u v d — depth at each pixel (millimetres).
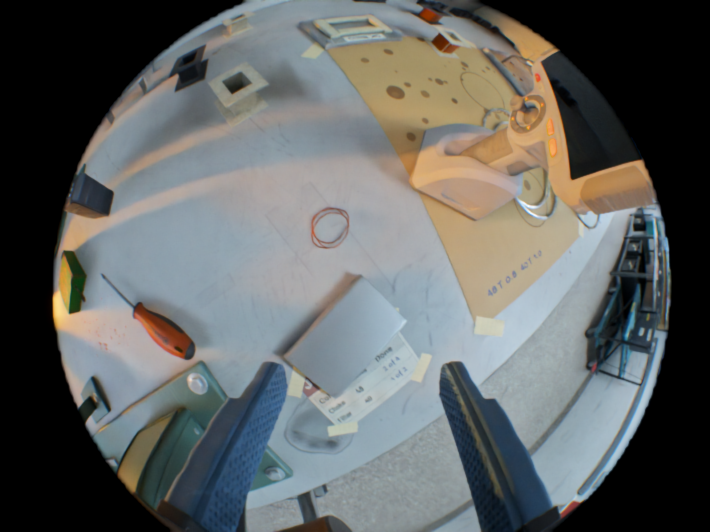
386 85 253
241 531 89
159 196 200
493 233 293
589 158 81
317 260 246
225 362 227
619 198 65
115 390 185
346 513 1225
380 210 258
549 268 325
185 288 215
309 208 241
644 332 1102
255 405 107
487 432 85
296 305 242
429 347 277
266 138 226
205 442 77
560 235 333
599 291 1786
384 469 1265
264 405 116
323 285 248
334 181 246
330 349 241
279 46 216
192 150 206
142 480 71
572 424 1489
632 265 1616
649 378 846
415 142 264
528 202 310
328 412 252
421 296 272
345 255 252
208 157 212
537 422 1600
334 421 254
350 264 253
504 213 298
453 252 279
